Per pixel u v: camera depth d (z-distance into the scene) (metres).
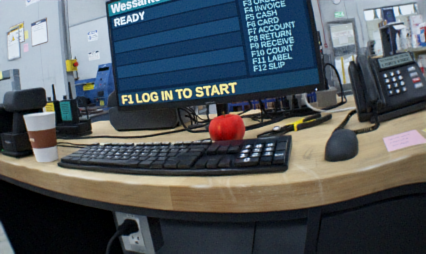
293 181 0.336
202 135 0.747
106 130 1.034
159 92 0.808
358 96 0.525
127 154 0.536
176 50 0.787
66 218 0.991
